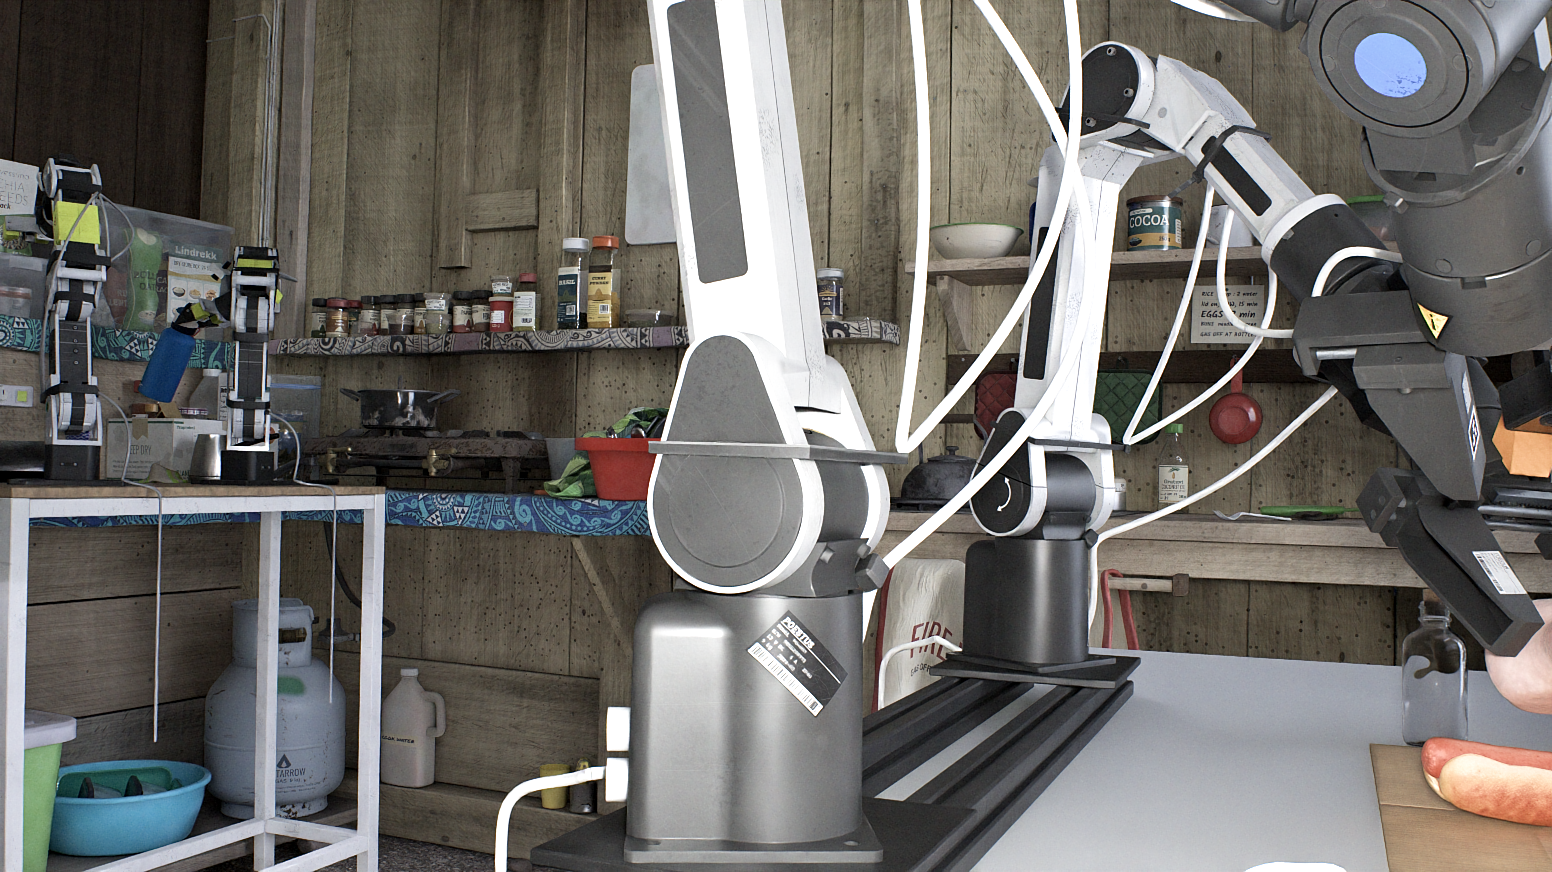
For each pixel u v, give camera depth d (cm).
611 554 296.8
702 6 49.1
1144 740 86.0
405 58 336.1
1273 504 246.0
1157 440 255.3
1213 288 251.3
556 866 45.9
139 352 304.0
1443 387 50.3
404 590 330.2
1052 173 93.3
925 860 46.3
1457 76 39.5
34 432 284.9
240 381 256.1
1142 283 257.4
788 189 50.5
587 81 312.7
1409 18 39.2
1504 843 60.4
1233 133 82.6
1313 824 65.1
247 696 296.2
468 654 321.3
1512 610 58.5
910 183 278.0
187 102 359.8
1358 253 70.5
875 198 276.9
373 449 297.2
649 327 290.2
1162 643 253.5
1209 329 251.4
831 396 51.6
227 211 346.2
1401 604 236.2
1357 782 74.4
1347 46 41.3
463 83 322.9
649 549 301.2
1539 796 61.8
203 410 311.2
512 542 317.0
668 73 49.5
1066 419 94.0
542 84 317.9
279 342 335.0
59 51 323.1
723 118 48.6
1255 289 248.1
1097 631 204.8
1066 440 94.3
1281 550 199.2
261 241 344.9
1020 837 62.3
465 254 322.1
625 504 257.2
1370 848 60.8
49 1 320.1
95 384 222.3
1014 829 63.7
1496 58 39.2
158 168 351.4
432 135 331.5
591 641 306.9
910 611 213.3
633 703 47.1
